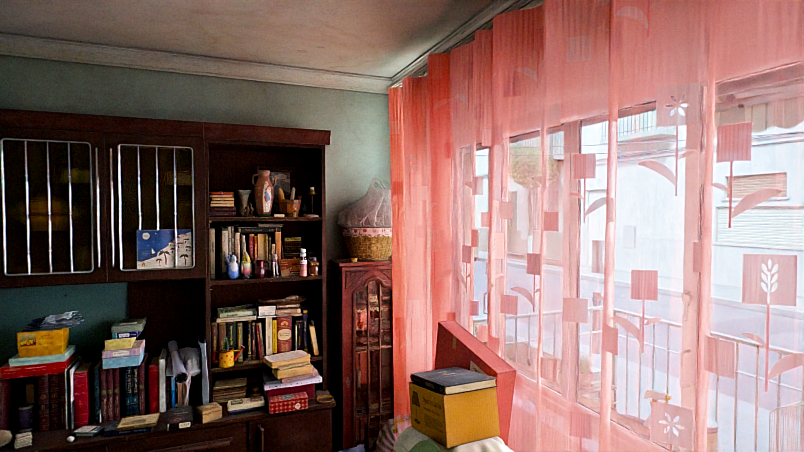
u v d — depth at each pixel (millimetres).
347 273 2754
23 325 2360
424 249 2472
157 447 2201
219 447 2305
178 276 2356
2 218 2074
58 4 1934
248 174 2734
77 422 2234
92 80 2445
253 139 2485
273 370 2490
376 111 3043
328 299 2956
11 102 2319
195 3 1924
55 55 2365
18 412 2185
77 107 2423
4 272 2082
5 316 2331
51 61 2376
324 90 2910
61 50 2366
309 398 2558
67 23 2129
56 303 2410
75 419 2233
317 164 2736
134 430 2158
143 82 2534
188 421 2219
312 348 2716
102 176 2220
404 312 2656
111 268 2245
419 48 2454
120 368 2347
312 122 2887
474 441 1272
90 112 2446
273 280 2555
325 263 2659
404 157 2476
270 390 2479
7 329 2336
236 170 2708
